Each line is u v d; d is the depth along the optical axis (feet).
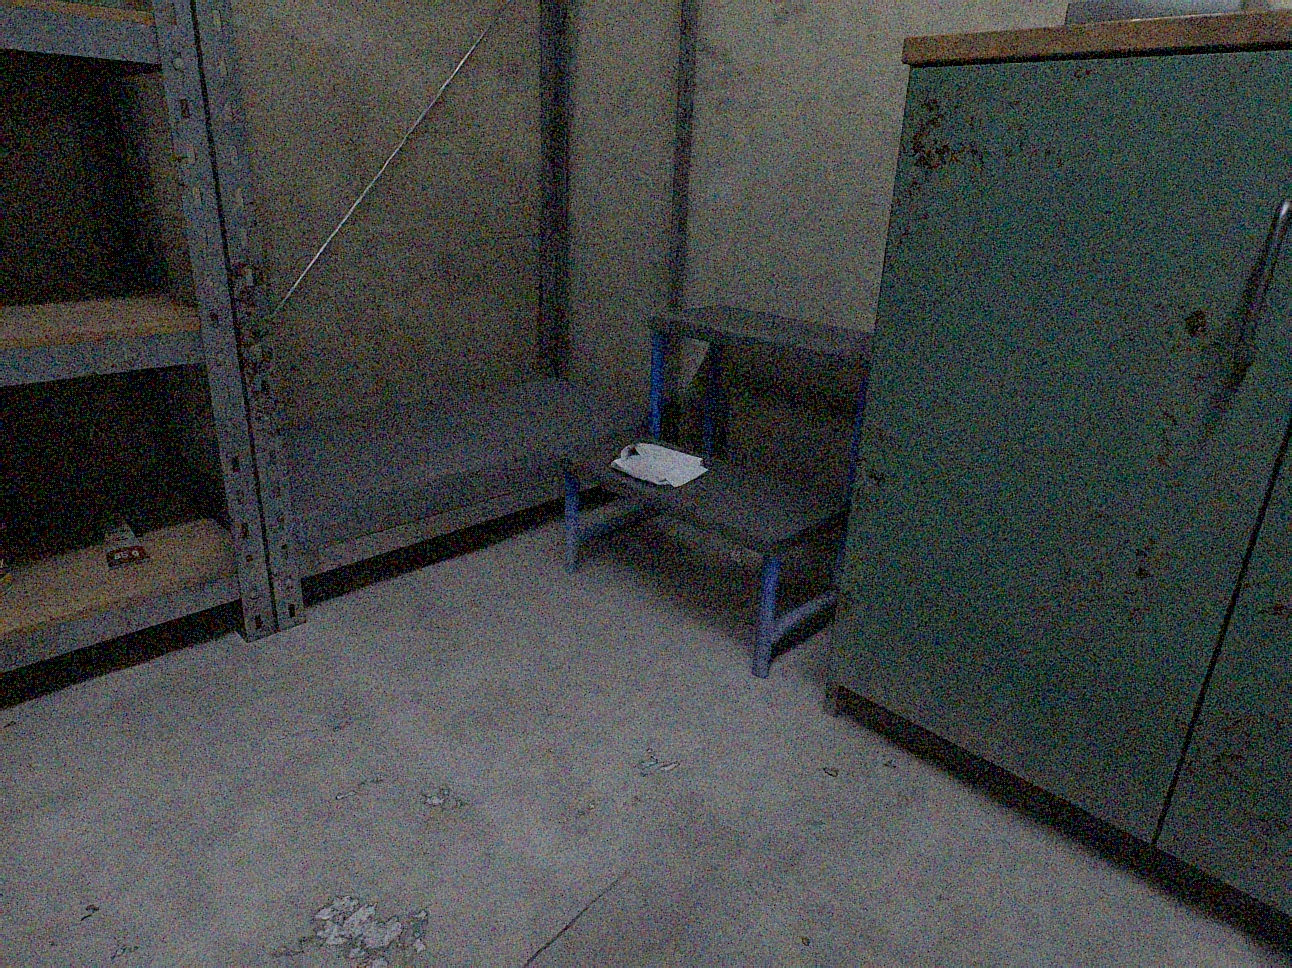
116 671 3.748
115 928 2.527
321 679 3.756
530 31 5.733
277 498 3.918
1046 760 2.924
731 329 4.432
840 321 4.824
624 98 5.613
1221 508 2.374
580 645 4.108
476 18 5.426
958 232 2.727
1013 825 3.086
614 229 5.958
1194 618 2.488
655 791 3.175
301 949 2.487
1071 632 2.759
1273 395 2.230
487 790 3.143
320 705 3.580
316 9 4.723
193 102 3.234
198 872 2.734
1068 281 2.525
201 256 3.403
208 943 2.493
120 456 4.632
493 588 4.613
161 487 4.718
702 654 4.077
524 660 3.965
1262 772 2.451
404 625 4.214
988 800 3.204
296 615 4.157
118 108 4.064
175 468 4.702
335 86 4.912
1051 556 2.750
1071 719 2.826
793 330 4.480
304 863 2.787
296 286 5.017
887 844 2.973
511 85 5.743
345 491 4.310
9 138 3.922
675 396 5.782
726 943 2.567
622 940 2.561
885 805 3.156
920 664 3.202
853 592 3.349
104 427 4.537
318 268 5.135
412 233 5.518
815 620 4.431
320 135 4.927
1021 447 2.739
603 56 5.662
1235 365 2.275
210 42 3.219
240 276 3.531
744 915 2.665
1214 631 2.458
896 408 3.030
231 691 3.646
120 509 4.414
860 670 3.412
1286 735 2.386
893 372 3.006
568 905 2.673
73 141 4.098
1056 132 2.457
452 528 4.717
